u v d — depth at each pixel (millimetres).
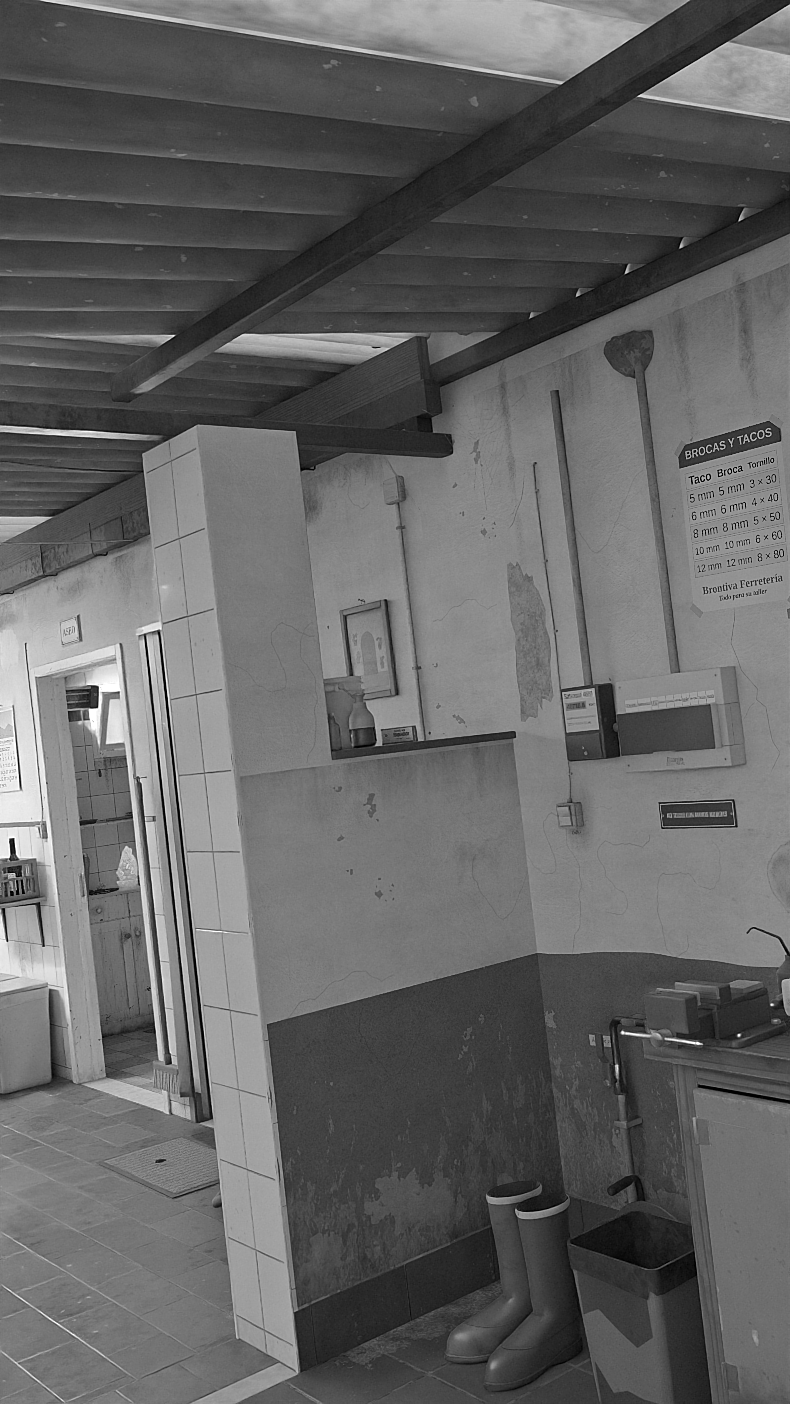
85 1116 5788
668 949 3400
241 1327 3392
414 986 3504
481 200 2550
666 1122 3447
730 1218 2519
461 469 3902
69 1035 6443
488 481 3813
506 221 2633
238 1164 3344
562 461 3533
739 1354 2527
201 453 3249
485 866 3698
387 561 4213
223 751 3259
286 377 4196
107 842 7873
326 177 2302
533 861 3776
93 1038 6466
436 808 3608
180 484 3335
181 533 3348
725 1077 2532
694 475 3225
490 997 3665
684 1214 3420
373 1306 3326
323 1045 3310
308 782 3355
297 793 3331
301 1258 3213
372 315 3272
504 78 2064
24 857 6767
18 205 2137
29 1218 4524
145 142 1916
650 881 3432
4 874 6695
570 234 2950
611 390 3420
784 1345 2440
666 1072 3435
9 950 7021
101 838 7852
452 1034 3569
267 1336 3291
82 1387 3233
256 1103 3252
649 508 3347
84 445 4727
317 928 3331
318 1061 3296
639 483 3367
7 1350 3492
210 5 1581
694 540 3239
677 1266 2734
